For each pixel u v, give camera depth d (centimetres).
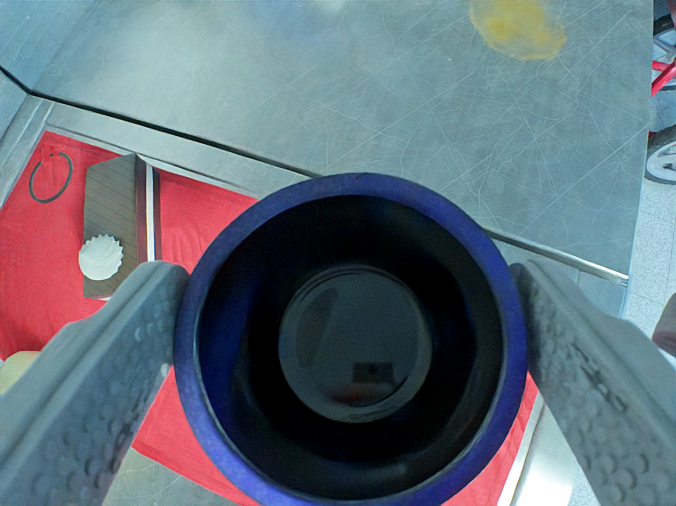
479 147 31.0
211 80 35.3
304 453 10.3
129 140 34.5
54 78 38.0
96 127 35.4
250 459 8.0
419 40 34.3
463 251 9.0
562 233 28.6
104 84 36.8
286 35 35.9
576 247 28.2
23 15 33.4
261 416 10.8
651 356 5.5
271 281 13.1
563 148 30.4
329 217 11.0
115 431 6.0
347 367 13.8
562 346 6.8
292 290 14.4
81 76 37.5
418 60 33.7
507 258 28.5
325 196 9.4
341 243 13.8
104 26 39.2
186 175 33.3
